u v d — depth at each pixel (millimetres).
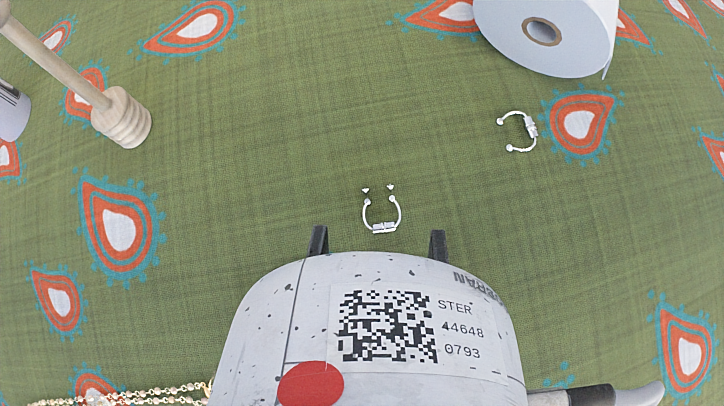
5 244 161
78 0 191
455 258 155
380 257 99
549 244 154
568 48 140
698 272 149
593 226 155
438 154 162
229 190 162
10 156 171
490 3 140
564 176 159
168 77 173
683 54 171
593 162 160
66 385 147
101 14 186
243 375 78
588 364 145
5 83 150
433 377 73
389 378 72
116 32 182
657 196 156
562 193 158
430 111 166
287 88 169
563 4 120
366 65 170
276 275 101
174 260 157
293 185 162
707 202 155
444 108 166
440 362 76
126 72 176
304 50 173
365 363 74
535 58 158
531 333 148
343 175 162
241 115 168
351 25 175
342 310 85
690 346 142
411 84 168
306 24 175
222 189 162
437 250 123
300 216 159
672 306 147
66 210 163
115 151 168
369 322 82
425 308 86
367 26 174
